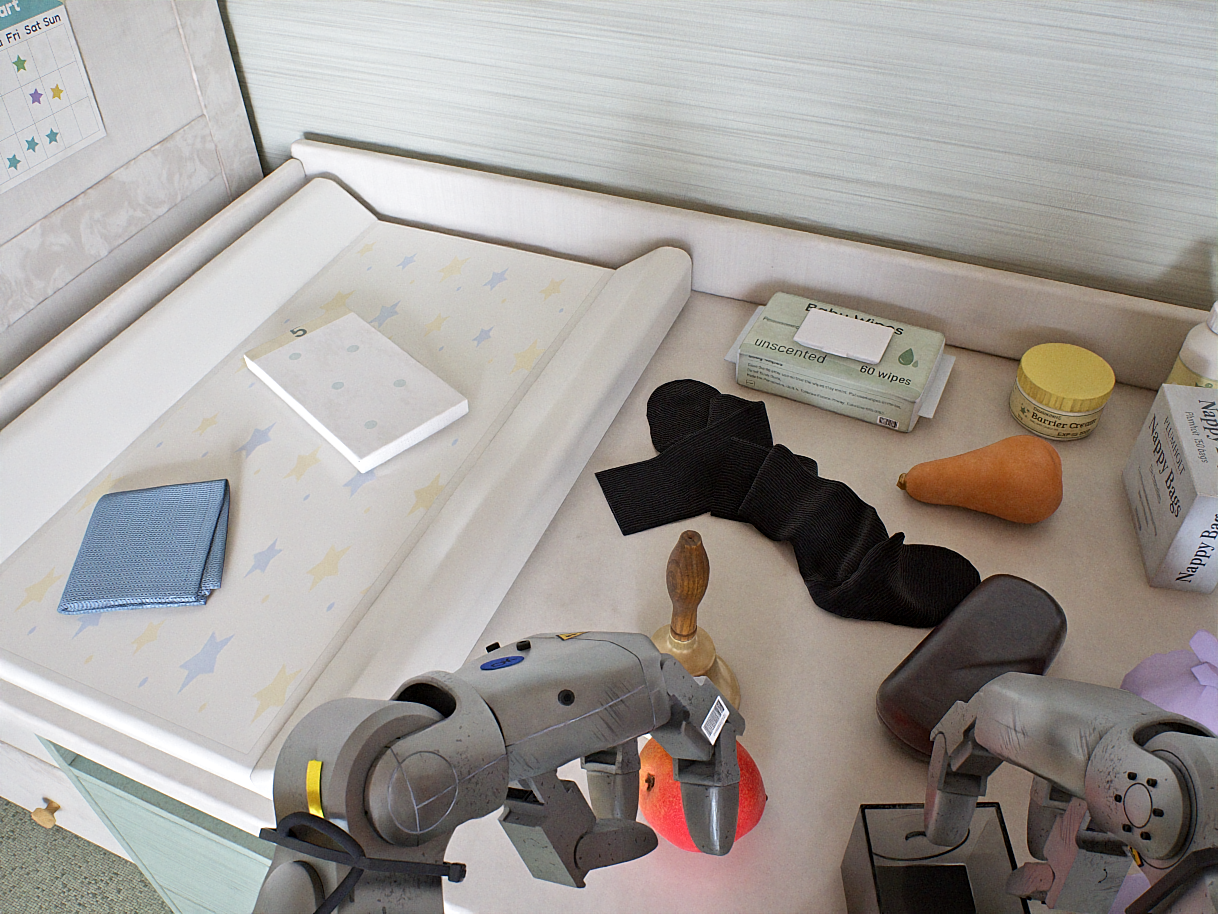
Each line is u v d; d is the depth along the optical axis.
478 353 0.935
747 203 0.996
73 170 0.948
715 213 1.017
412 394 0.866
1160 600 0.735
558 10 0.941
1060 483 0.756
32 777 1.362
